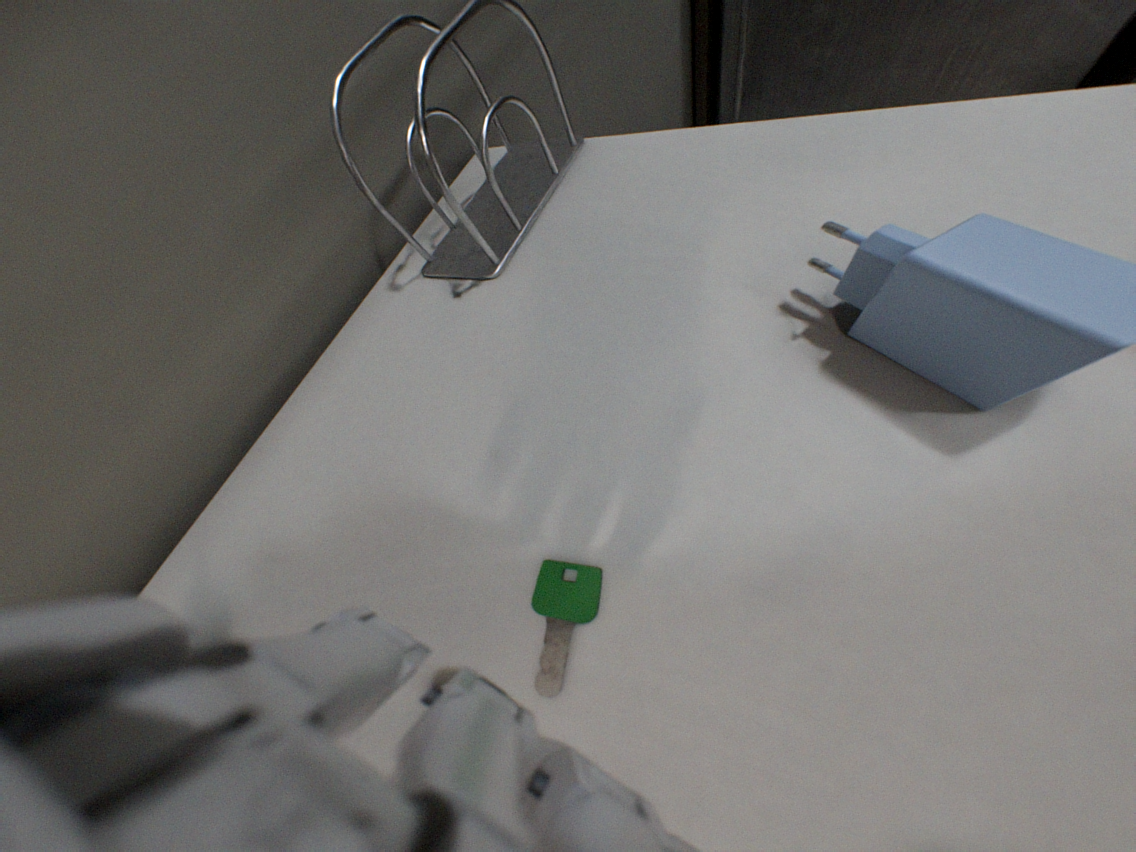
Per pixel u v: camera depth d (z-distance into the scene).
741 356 0.157
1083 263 0.093
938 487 0.120
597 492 0.148
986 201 0.158
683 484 0.141
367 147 0.226
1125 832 0.084
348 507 0.176
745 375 0.153
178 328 0.178
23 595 0.160
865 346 0.145
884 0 0.500
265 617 0.163
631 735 0.114
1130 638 0.096
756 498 0.132
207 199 0.173
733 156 0.209
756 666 0.113
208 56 0.161
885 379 0.138
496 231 0.229
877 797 0.096
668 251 0.192
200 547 0.189
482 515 0.157
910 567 0.113
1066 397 0.121
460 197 0.263
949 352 0.117
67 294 0.147
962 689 0.100
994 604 0.105
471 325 0.206
